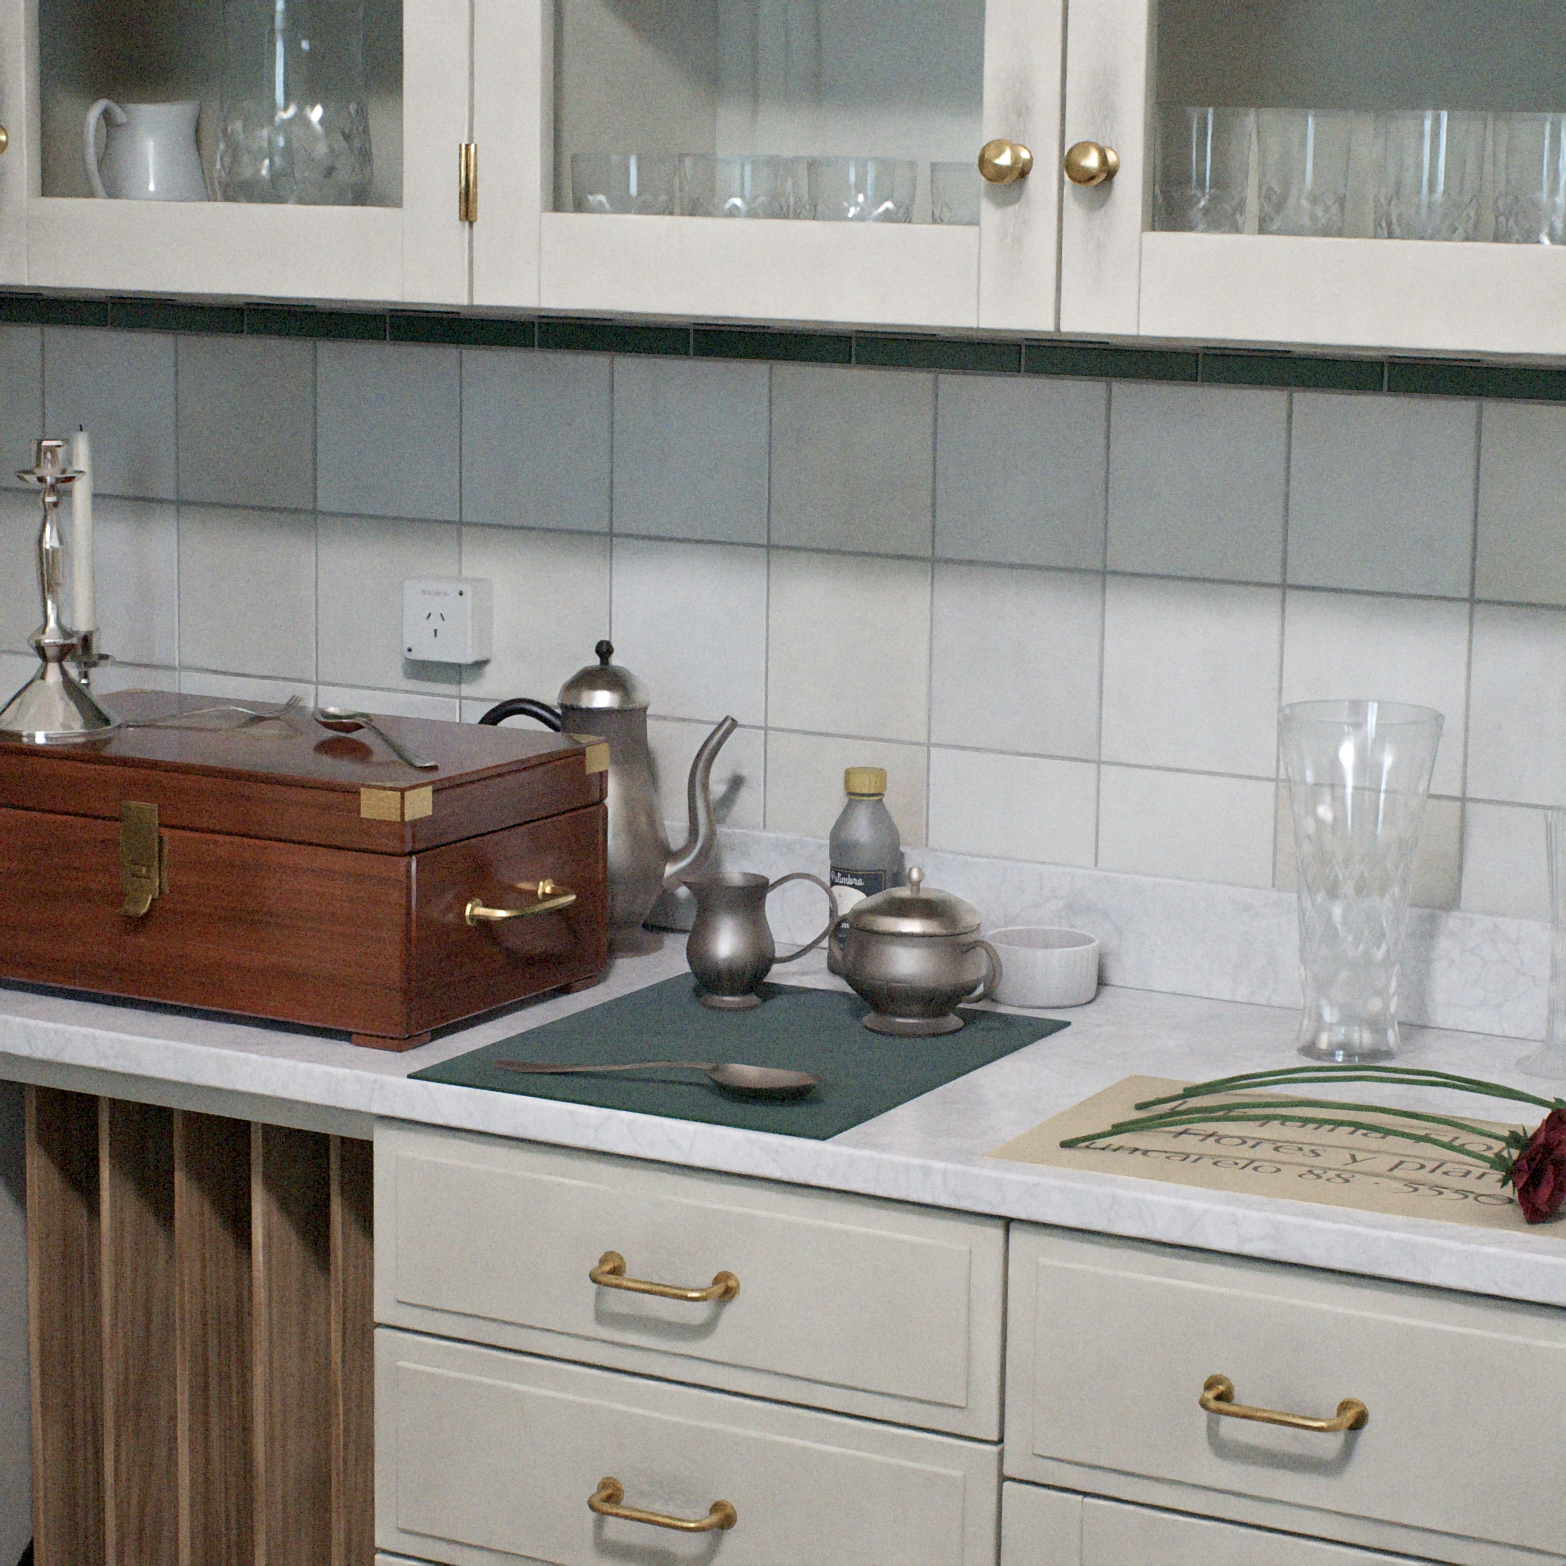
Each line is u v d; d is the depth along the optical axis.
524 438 3.370
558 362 3.343
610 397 3.325
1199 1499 2.564
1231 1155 2.633
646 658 3.341
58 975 3.019
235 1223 3.089
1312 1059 2.908
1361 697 3.037
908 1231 2.641
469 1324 2.826
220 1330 3.084
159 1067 2.913
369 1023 2.884
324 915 2.890
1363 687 3.036
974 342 3.156
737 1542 2.736
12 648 3.671
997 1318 2.618
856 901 3.146
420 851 2.877
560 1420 2.794
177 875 2.951
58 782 2.993
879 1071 2.839
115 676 3.617
